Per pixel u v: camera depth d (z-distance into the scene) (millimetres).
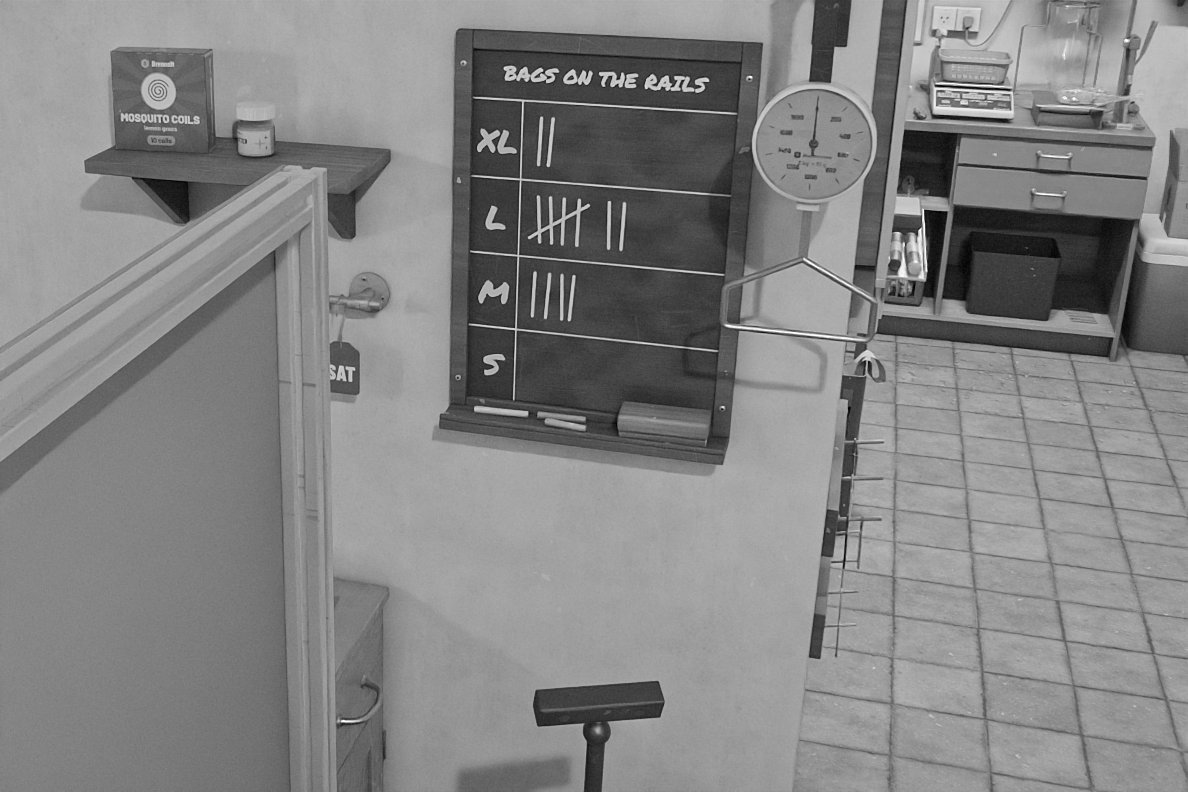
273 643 1517
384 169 1962
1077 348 5324
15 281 2216
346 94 1944
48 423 948
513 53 1841
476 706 2199
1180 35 5421
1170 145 5320
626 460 1987
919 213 2019
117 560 1154
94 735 1147
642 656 2079
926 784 3066
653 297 1886
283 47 1951
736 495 1952
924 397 4972
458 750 2237
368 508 2145
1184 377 5108
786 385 1880
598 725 1453
